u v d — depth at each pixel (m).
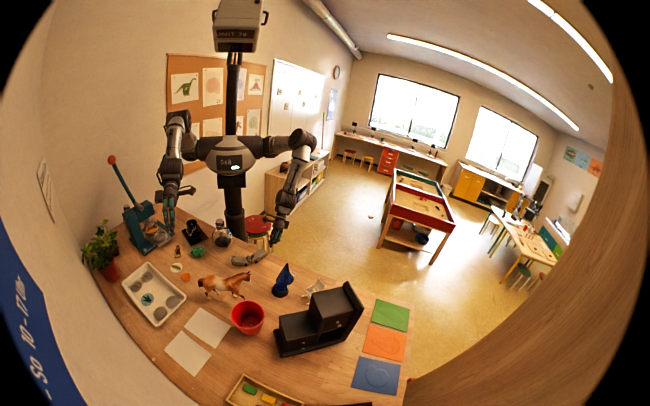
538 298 0.216
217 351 0.492
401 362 0.530
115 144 0.714
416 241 2.363
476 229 3.192
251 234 1.781
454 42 1.905
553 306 0.163
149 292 0.588
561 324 0.121
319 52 2.594
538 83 1.433
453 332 1.420
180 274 0.715
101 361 0.099
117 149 0.736
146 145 0.924
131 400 0.085
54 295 0.081
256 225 1.853
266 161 2.378
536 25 0.478
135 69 0.639
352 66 4.377
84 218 0.602
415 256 2.376
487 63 2.010
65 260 0.212
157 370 0.340
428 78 3.835
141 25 0.505
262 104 1.892
